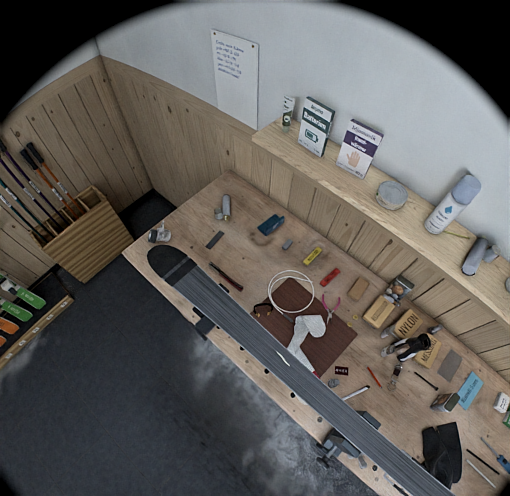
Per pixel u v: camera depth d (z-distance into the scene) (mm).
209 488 1554
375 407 904
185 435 1666
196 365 1830
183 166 1619
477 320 865
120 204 2176
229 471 1593
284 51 668
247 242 1142
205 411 1722
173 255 935
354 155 687
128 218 2279
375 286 1074
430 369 952
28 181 1409
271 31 641
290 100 705
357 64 573
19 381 1752
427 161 634
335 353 969
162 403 1735
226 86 905
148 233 1153
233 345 978
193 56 893
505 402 880
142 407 1722
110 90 1491
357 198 705
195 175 1596
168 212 2305
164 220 1179
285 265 1103
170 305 1989
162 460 1607
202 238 1146
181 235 1151
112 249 2035
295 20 574
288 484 1569
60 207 1683
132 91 1362
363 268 1104
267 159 1061
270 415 1719
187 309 1027
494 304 599
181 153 1515
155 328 1922
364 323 1016
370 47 520
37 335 1883
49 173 1502
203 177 1545
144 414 1706
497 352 885
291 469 1602
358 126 617
